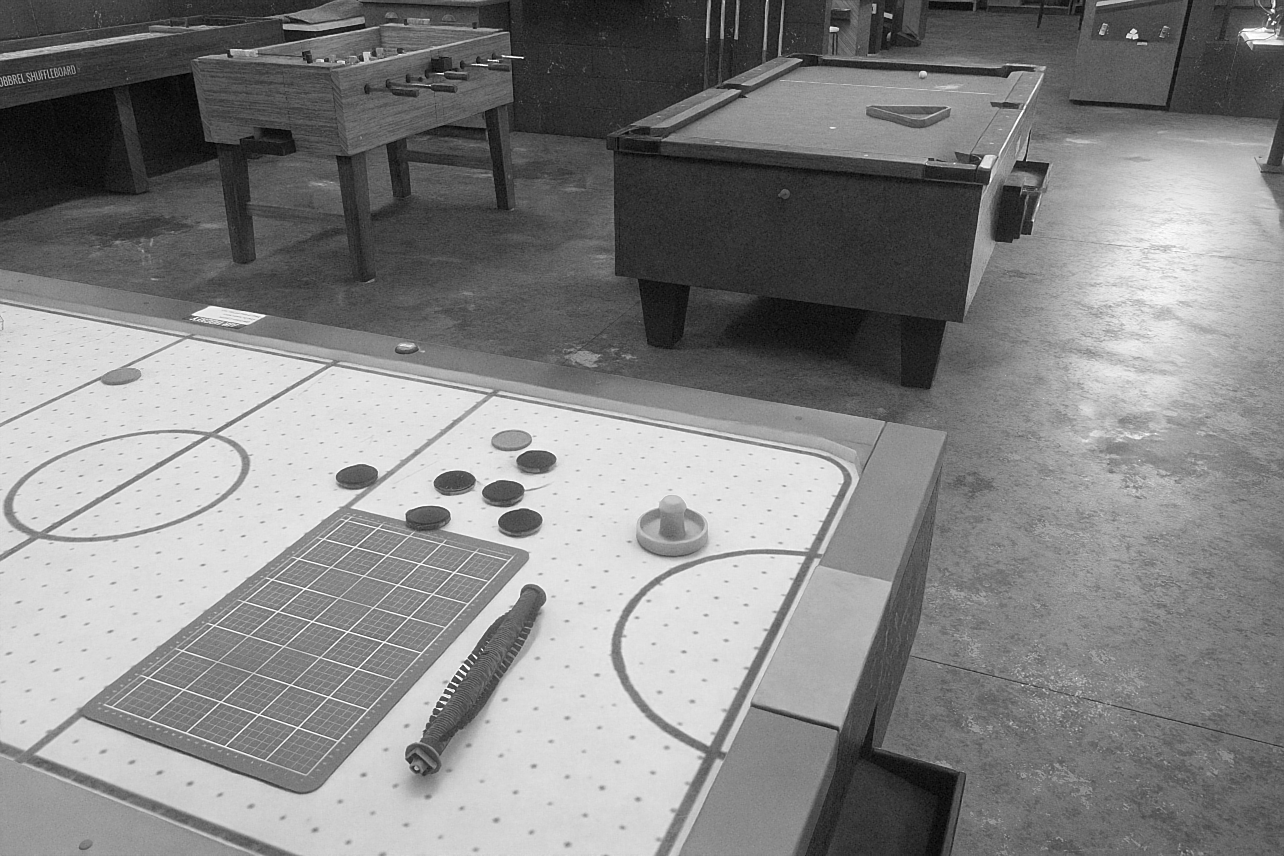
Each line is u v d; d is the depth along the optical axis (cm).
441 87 443.7
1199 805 201.7
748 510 147.1
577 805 99.7
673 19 684.3
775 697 109.2
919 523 146.3
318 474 156.0
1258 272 483.0
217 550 138.0
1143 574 269.7
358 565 134.4
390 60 453.0
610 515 145.9
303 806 99.5
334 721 109.2
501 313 434.9
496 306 442.2
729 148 346.1
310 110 436.6
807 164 338.5
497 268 486.5
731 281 368.1
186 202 587.9
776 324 424.4
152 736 107.2
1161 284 468.1
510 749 106.2
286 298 450.4
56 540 140.1
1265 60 793.4
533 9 717.8
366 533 141.1
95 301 214.8
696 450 162.8
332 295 453.8
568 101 736.4
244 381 185.3
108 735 107.8
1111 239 528.3
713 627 123.8
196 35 611.6
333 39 523.6
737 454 161.7
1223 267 489.4
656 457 160.8
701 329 419.4
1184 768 210.2
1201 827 196.9
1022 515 295.1
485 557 136.1
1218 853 191.6
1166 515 295.2
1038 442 334.1
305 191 609.7
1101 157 690.3
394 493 151.1
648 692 113.7
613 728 108.8
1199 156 693.3
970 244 331.4
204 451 162.3
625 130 367.3
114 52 563.3
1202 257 502.6
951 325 423.7
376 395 180.3
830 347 403.1
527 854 94.6
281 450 162.6
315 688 113.7
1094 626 250.7
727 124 398.8
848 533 137.8
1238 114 814.8
